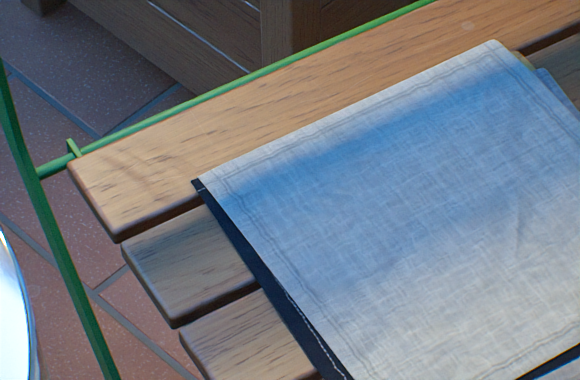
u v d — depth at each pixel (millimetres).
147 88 1586
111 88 1587
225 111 971
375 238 908
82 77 1596
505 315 876
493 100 968
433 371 856
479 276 892
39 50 1618
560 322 873
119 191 936
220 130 962
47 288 1445
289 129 962
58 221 1490
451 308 880
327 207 922
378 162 941
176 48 1482
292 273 895
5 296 627
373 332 871
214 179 936
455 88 975
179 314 886
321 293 887
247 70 1416
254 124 965
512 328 871
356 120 961
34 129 1557
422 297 884
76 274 977
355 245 906
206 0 1391
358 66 991
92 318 985
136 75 1596
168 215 933
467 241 906
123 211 927
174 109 994
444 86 976
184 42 1464
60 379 1388
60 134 1553
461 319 875
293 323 877
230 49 1412
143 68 1602
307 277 893
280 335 876
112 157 951
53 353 1404
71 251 1470
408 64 992
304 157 943
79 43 1623
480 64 988
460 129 955
